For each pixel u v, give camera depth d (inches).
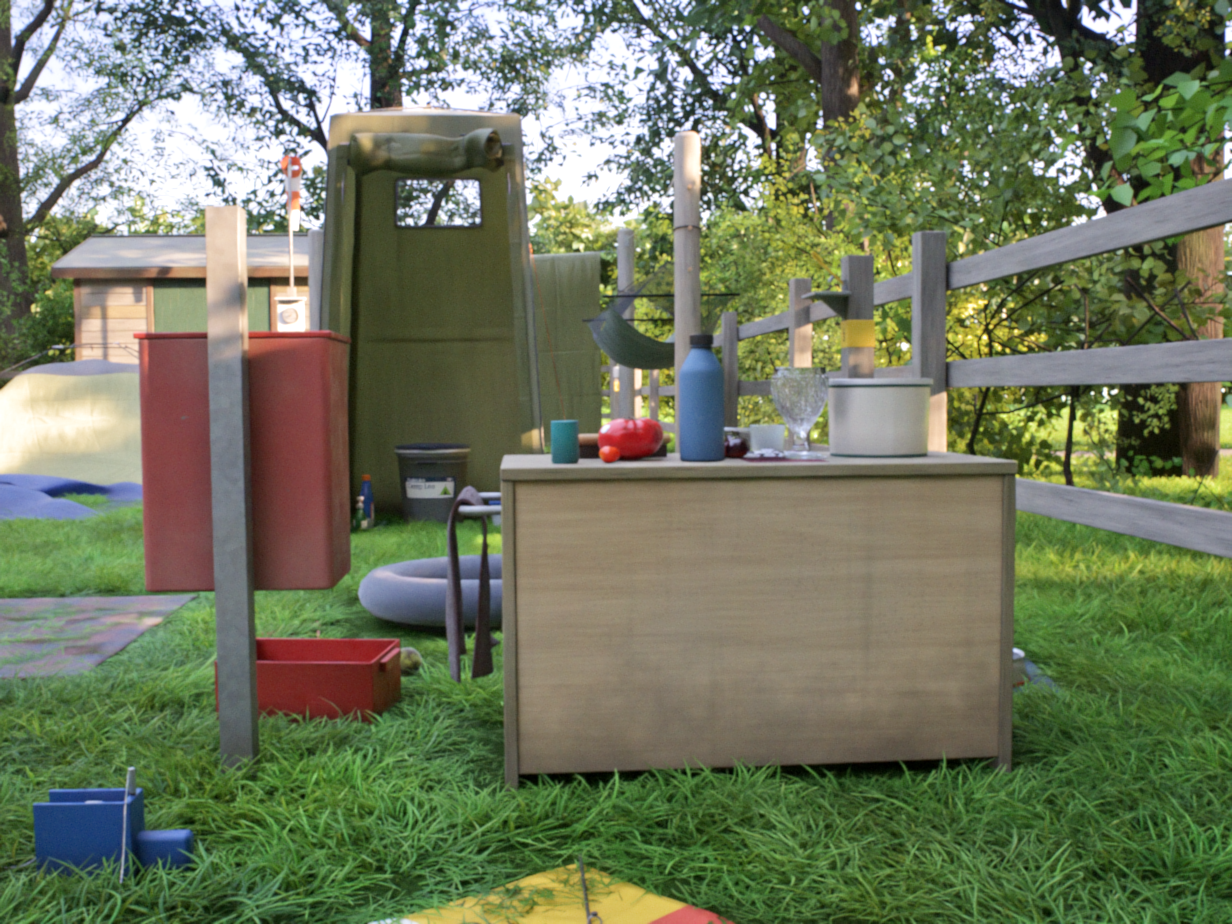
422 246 231.30
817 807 68.33
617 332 272.94
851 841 62.63
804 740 73.74
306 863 59.51
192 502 74.54
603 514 71.93
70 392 319.12
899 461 74.06
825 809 64.99
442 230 231.22
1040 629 118.56
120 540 192.96
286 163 487.96
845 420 78.98
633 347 277.25
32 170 834.56
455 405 235.26
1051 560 159.68
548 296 364.60
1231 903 52.66
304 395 74.73
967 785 67.95
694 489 72.29
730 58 662.94
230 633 73.25
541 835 64.08
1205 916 48.62
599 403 367.80
